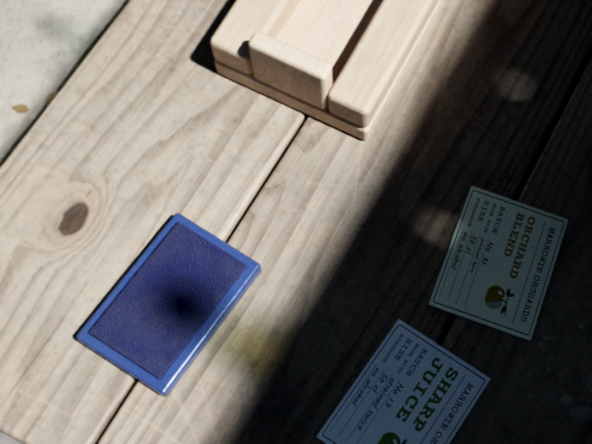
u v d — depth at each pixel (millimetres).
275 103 538
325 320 497
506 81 558
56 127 519
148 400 474
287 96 526
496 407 489
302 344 491
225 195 515
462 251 516
